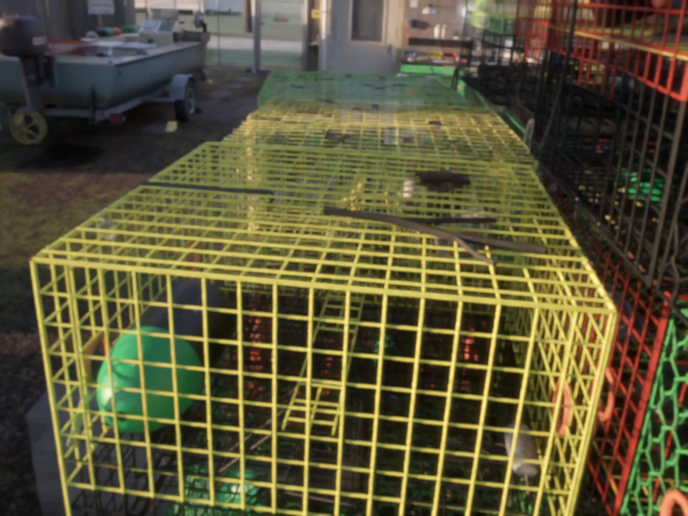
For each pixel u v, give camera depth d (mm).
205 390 2240
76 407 2509
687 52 629
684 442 756
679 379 655
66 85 7363
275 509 796
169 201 5926
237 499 1356
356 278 695
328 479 1141
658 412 770
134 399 788
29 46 6760
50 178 6451
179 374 831
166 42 9839
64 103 7439
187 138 8393
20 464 2632
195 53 10287
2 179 6351
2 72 7352
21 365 3310
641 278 697
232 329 1013
